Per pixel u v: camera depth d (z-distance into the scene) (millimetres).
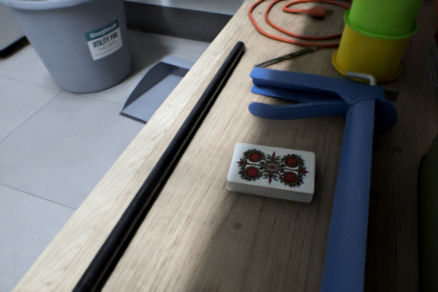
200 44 1060
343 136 359
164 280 280
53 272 287
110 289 275
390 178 351
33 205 633
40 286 279
